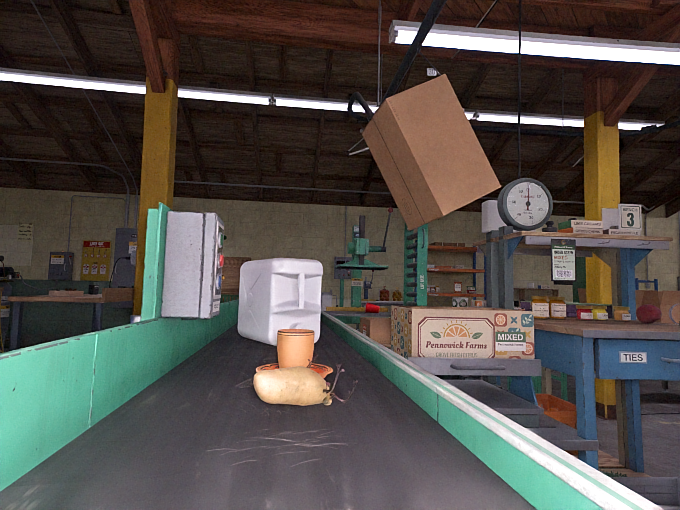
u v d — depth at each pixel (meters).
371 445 0.453
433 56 3.750
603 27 3.719
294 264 1.205
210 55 4.867
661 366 1.383
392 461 0.413
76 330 6.755
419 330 1.432
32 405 0.405
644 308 1.758
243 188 7.265
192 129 5.835
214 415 0.546
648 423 3.478
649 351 1.382
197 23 3.383
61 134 5.904
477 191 1.648
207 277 0.831
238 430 0.490
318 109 5.662
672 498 1.658
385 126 1.698
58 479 0.366
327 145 6.350
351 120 5.865
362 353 1.130
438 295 7.010
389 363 0.843
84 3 4.315
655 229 8.122
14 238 6.751
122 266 6.749
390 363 0.835
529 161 6.819
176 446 0.440
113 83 4.825
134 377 0.672
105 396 0.567
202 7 3.372
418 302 3.871
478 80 4.997
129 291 3.115
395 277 7.446
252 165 6.782
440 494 0.350
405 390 0.729
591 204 3.790
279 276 1.205
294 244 7.273
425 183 1.619
